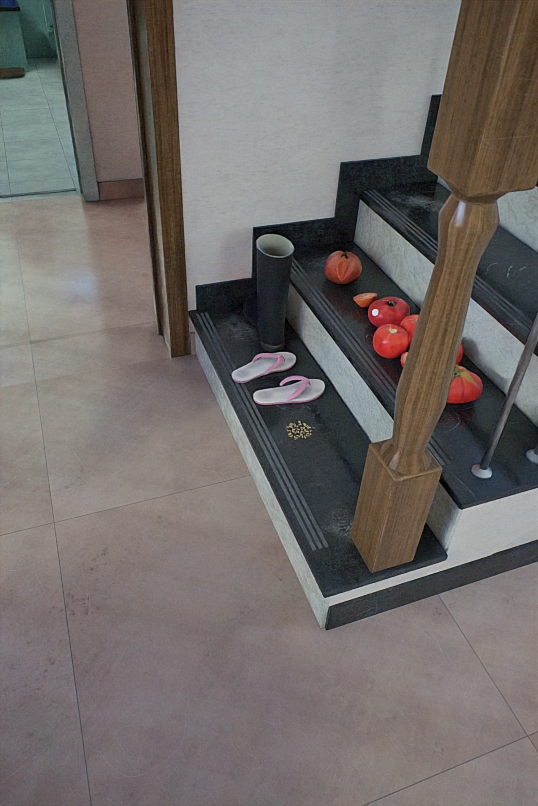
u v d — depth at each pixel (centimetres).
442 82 177.7
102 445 173.5
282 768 113.3
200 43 149.8
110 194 296.6
